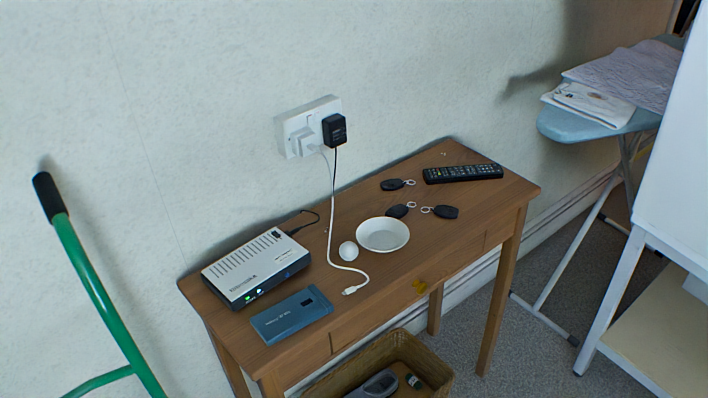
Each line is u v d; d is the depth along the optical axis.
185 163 0.887
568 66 1.504
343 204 1.128
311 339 0.897
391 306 1.053
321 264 1.007
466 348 1.800
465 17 1.095
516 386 1.686
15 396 0.910
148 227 0.915
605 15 1.464
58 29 0.602
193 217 0.970
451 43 1.122
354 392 1.622
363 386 1.625
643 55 1.376
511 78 1.352
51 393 0.970
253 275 0.949
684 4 3.444
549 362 1.739
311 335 0.895
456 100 1.262
